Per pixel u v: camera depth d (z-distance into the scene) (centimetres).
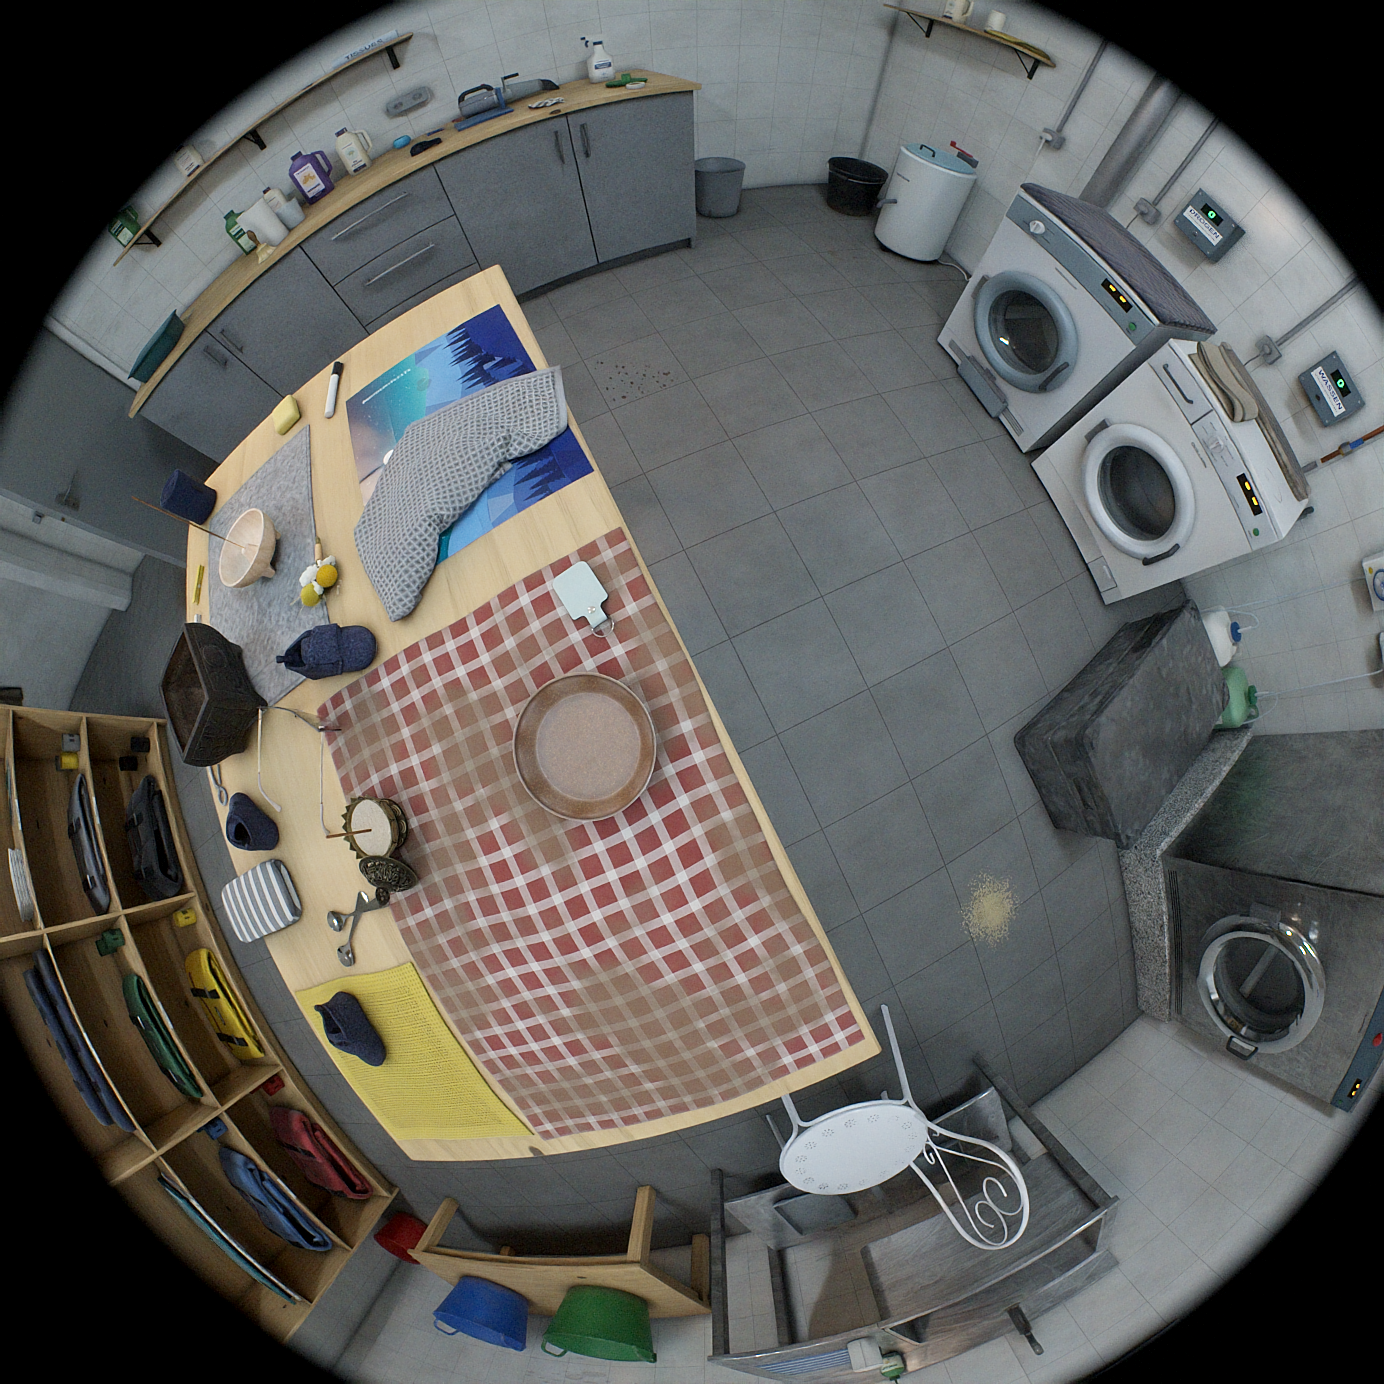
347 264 78.2
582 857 47.7
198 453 117.8
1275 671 99.2
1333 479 41.6
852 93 84.7
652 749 46.4
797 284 146.4
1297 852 56.3
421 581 47.8
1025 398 123.1
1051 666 136.1
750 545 137.5
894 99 81.0
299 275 68.2
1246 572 101.4
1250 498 59.6
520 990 46.4
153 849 102.7
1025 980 128.5
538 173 82.8
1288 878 54.0
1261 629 102.0
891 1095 125.2
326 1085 120.4
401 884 44.1
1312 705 80.8
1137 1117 79.9
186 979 106.3
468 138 55.1
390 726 48.3
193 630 37.6
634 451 139.4
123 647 133.1
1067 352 91.4
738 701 134.3
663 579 136.5
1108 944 129.2
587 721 48.2
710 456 139.5
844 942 129.7
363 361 52.4
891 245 141.7
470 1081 44.9
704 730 48.6
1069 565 138.8
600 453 139.3
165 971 94.7
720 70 69.0
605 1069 45.8
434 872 47.2
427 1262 70.7
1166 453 79.4
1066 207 58.0
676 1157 122.6
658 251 145.8
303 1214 56.9
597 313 144.3
